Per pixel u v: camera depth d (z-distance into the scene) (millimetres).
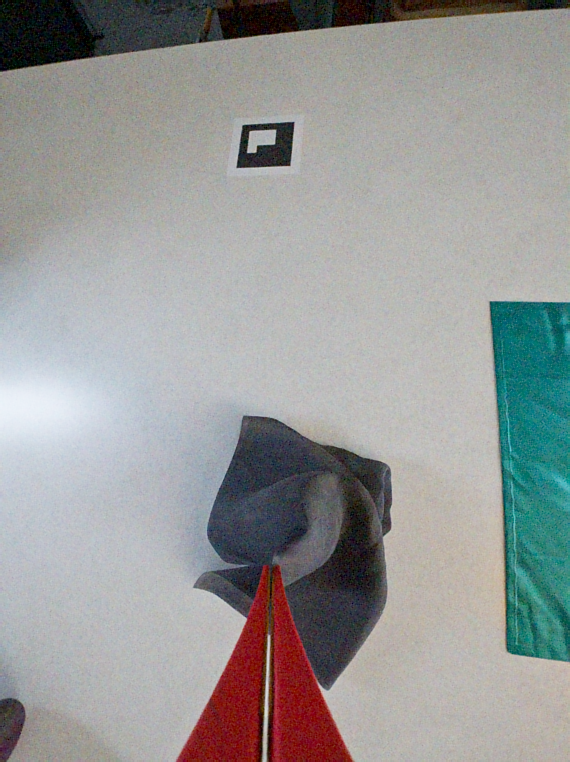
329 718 74
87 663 227
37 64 1310
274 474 233
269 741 76
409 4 862
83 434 265
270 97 315
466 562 210
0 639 239
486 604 204
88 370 277
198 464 247
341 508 202
